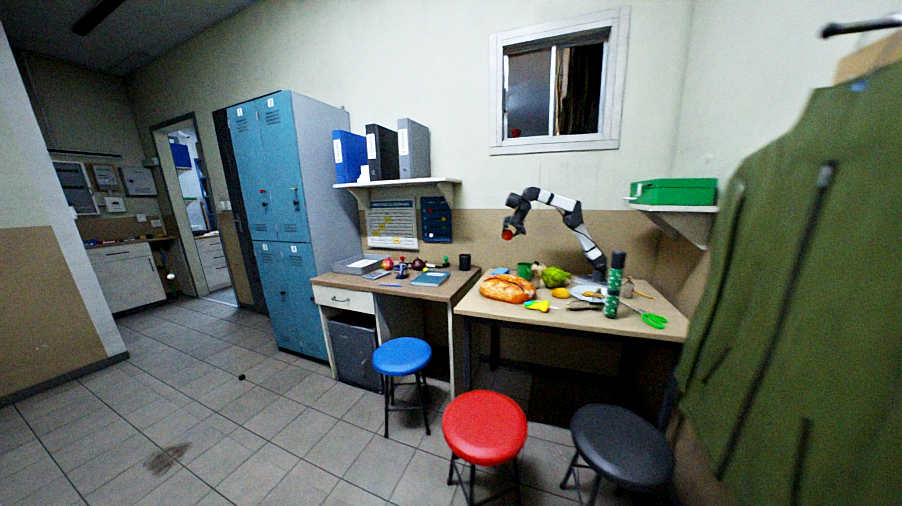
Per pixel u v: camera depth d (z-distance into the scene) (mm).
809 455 328
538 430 1273
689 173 1016
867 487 259
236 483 1012
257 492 981
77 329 1622
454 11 1339
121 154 2654
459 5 1322
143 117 2670
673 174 1160
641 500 932
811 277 350
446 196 1511
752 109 681
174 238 2948
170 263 3166
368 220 1875
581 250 1434
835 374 308
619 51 1134
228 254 2688
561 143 1324
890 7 378
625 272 1379
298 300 1702
